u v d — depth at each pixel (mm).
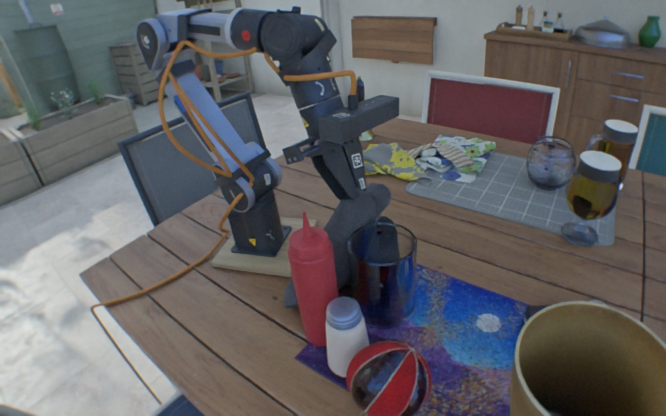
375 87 3523
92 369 1245
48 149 2644
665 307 493
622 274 565
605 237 648
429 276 605
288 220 745
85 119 2847
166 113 4112
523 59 2199
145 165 1005
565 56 2038
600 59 1924
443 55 2986
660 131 988
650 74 1795
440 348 483
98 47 4403
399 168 907
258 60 4250
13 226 2172
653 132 1001
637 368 302
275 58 440
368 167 901
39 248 1942
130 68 4344
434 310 542
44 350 1313
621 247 623
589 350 346
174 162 1076
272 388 442
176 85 477
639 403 291
